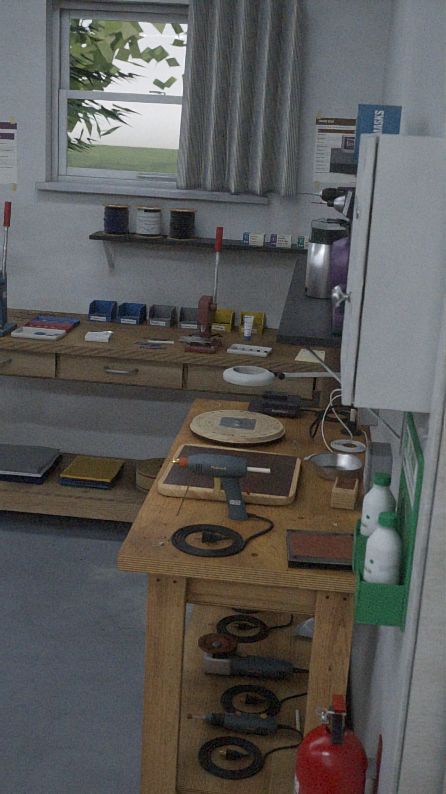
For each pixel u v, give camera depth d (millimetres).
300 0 4012
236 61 4142
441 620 1550
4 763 2810
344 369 1638
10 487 4286
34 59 4331
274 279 4477
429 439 1515
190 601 2332
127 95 4421
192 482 2557
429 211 1523
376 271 1557
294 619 3287
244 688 2861
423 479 1549
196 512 2427
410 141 1498
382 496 1923
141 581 3950
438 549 1518
